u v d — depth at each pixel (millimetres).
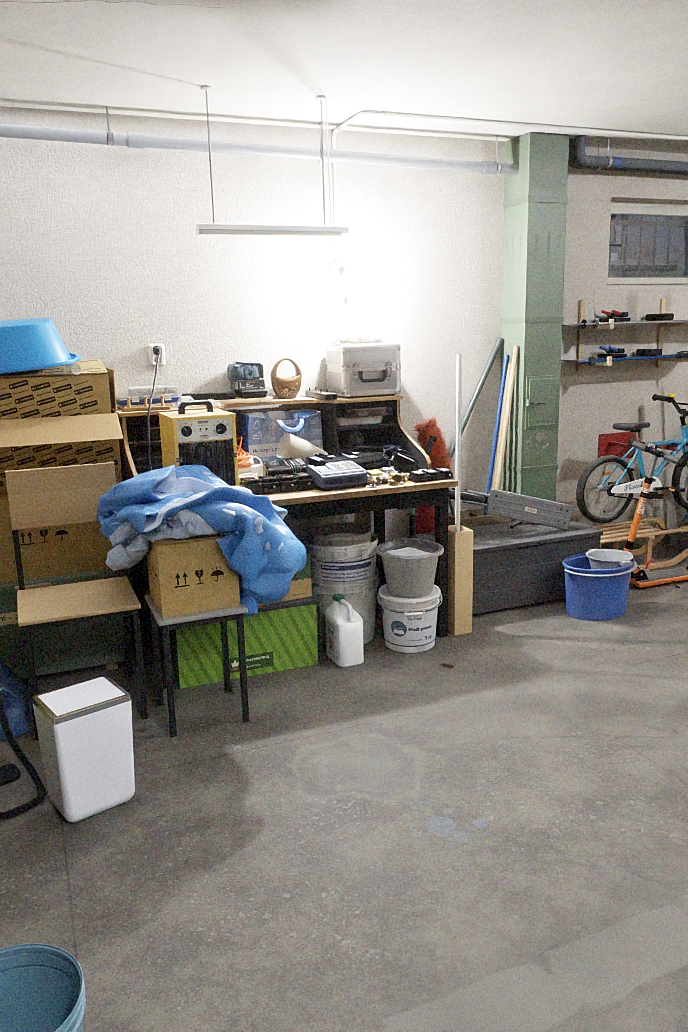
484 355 4392
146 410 3525
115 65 2838
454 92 3278
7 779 2603
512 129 3929
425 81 3120
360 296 4053
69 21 2429
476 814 2377
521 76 3089
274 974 1807
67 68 2856
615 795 2454
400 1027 1660
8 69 2850
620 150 4451
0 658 3145
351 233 3969
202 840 2290
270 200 3787
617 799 2433
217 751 2773
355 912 1992
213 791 2532
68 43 2612
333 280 3983
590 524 4912
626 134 4022
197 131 3604
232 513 2730
